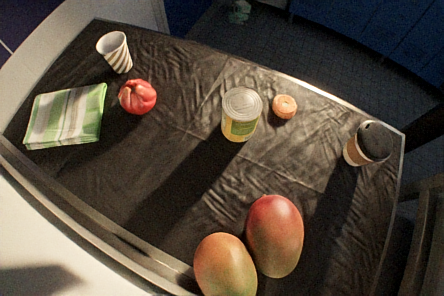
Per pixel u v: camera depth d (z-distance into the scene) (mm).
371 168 463
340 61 1723
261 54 1725
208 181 456
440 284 278
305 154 476
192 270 395
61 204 383
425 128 692
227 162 470
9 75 497
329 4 1459
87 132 472
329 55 1743
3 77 480
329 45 1789
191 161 471
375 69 1709
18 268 174
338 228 418
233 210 436
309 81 1635
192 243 413
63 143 475
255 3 1983
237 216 431
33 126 478
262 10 1942
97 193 445
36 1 467
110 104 523
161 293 344
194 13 1736
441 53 1210
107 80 550
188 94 530
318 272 388
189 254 405
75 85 548
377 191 443
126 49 502
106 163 469
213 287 279
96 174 460
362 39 1566
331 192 445
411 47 1346
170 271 372
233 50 1738
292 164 468
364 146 377
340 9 1445
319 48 1770
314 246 407
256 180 457
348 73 1677
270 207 353
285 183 454
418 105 1585
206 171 464
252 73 553
